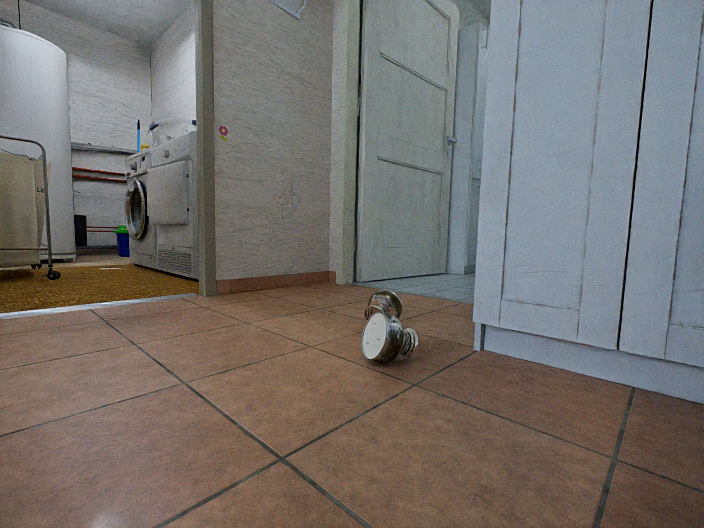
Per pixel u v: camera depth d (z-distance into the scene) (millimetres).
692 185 627
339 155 2038
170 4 3298
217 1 1534
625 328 697
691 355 633
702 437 546
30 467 440
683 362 641
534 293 816
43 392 639
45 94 2731
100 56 3754
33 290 1612
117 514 371
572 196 754
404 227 2433
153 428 532
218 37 1550
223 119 1597
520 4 799
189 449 484
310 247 2043
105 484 414
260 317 1236
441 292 1883
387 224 2307
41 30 3400
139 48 4011
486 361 855
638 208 673
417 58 2357
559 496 413
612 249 704
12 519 361
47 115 2751
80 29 3614
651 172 658
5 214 1824
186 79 3448
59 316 1181
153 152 2290
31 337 951
